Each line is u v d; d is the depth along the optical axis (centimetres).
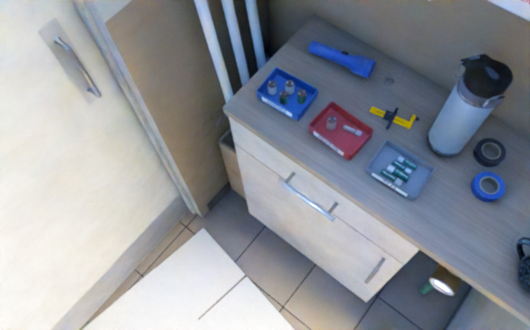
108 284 166.0
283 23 132.3
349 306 169.7
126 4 87.1
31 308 134.0
